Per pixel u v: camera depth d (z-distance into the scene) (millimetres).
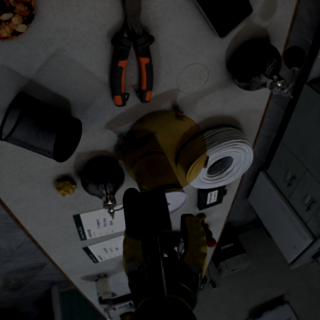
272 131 2265
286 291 3004
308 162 1952
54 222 662
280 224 2445
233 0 370
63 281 3320
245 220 3552
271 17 422
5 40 331
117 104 440
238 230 3627
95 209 670
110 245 835
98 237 778
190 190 733
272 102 1998
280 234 2478
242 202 3106
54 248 756
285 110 2113
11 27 321
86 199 630
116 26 368
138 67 423
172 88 471
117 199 665
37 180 539
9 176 510
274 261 3283
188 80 468
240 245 3197
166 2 362
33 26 336
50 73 389
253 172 2672
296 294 2962
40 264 2813
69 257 822
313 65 1700
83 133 487
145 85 426
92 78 415
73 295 3204
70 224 688
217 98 518
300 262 2299
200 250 233
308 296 2924
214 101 522
